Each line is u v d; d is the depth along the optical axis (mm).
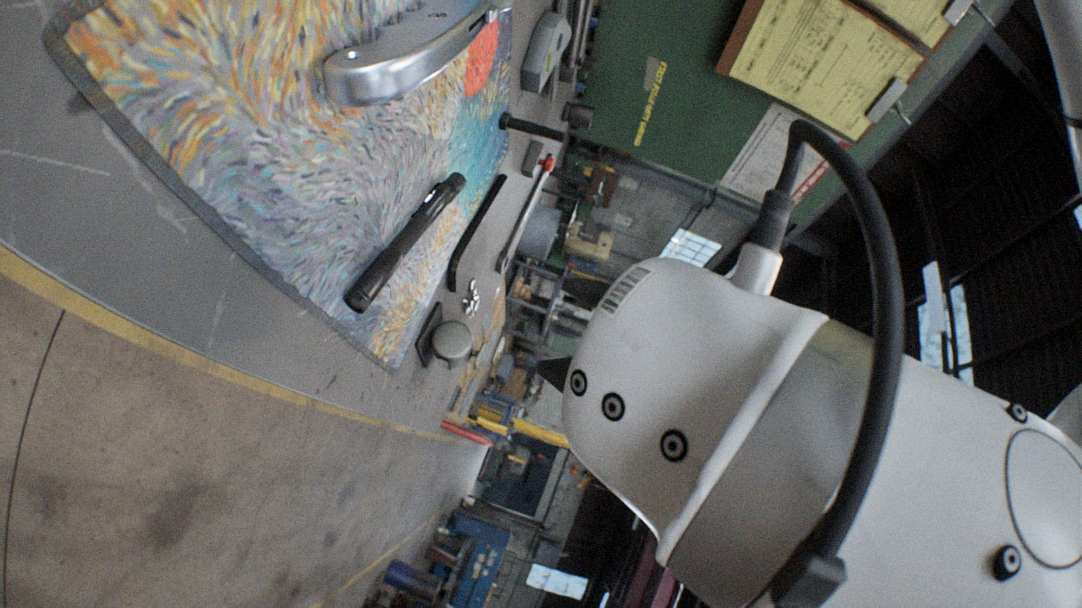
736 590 55
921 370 54
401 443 3601
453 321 399
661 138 784
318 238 171
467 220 394
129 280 77
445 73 227
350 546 2869
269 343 157
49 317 432
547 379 139
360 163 182
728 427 68
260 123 110
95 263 64
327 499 2215
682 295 93
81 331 529
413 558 6601
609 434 97
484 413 7698
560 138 368
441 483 7074
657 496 85
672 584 7256
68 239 54
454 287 406
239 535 1302
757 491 55
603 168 4413
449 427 1152
